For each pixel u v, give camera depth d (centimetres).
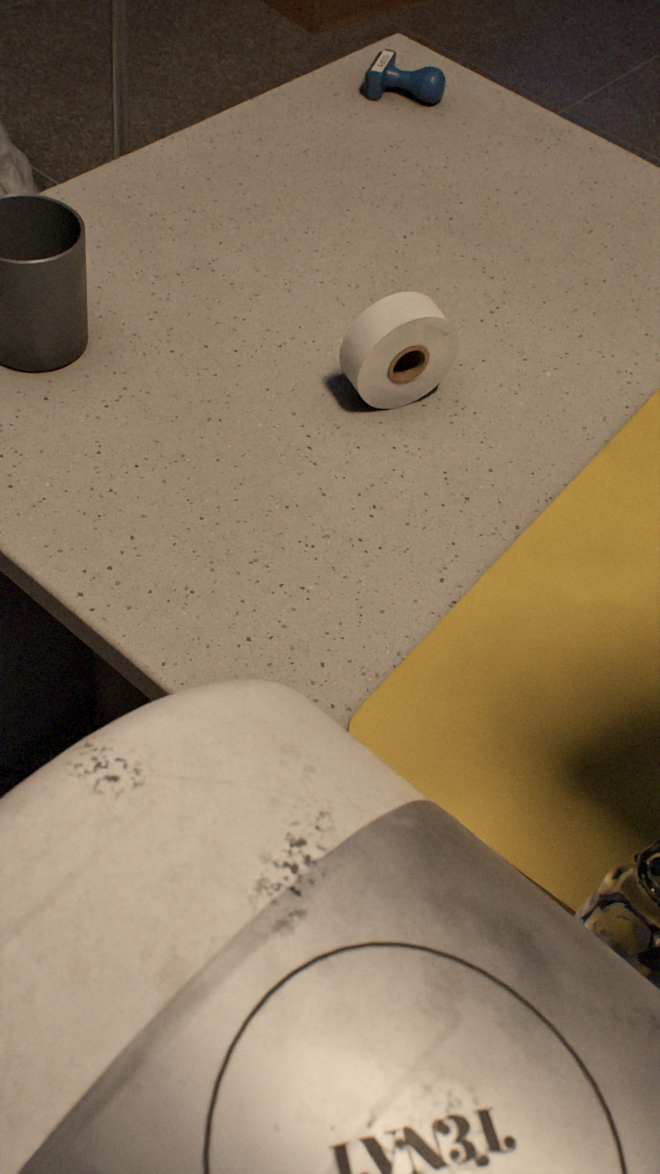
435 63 123.4
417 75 115.6
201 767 16.1
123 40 149.4
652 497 83.6
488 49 288.8
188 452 81.7
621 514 82.1
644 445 87.2
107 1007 13.8
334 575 75.9
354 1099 13.2
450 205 106.2
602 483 84.0
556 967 15.6
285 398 86.6
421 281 98.2
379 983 14.2
